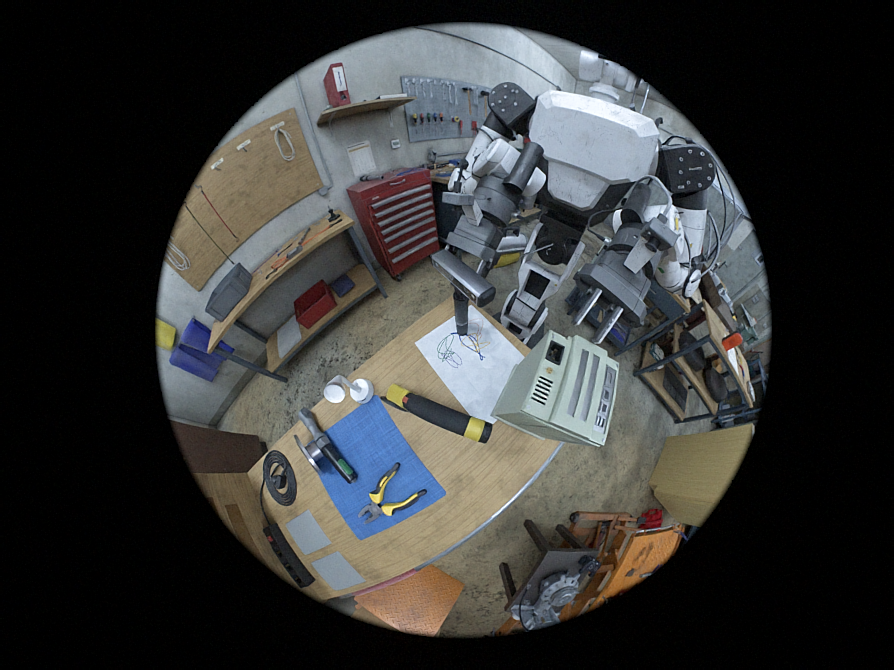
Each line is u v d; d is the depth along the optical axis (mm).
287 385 1160
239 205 419
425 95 666
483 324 499
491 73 637
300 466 278
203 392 561
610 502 679
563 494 791
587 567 237
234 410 912
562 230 391
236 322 783
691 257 179
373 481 290
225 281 547
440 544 217
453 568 527
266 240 753
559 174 261
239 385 1006
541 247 478
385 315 1532
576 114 130
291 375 1213
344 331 1453
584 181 238
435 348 464
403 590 303
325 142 600
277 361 1056
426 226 1433
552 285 539
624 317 193
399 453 330
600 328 199
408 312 1543
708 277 682
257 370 854
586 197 263
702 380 614
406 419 373
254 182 415
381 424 362
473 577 477
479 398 399
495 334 483
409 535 226
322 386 1186
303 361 1291
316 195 860
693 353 646
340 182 928
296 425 336
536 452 329
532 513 745
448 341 473
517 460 323
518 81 783
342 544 181
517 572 480
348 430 348
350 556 164
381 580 135
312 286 1250
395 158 1074
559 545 569
